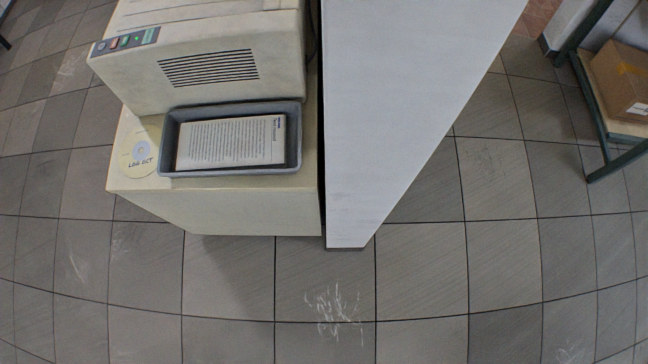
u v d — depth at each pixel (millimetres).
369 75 238
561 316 1073
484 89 1358
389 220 1212
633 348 979
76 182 1293
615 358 981
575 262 1131
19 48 1618
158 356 1088
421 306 1123
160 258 1193
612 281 1091
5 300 1133
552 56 1396
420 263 1166
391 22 184
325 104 282
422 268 1161
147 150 656
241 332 1115
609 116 1095
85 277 1173
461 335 1086
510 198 1219
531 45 1439
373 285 1151
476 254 1165
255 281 1165
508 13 161
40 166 1326
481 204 1216
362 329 1110
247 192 665
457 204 1220
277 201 728
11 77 1537
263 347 1100
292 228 1020
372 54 215
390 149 366
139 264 1188
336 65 228
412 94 260
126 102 610
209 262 1187
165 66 517
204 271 1178
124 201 1260
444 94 257
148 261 1191
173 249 1202
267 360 1086
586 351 1015
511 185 1234
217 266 1182
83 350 1084
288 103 629
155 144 659
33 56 1566
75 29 1589
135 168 646
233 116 660
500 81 1370
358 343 1096
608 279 1095
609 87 1059
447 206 1220
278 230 1054
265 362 1084
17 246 1212
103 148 1334
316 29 729
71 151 1339
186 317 1132
